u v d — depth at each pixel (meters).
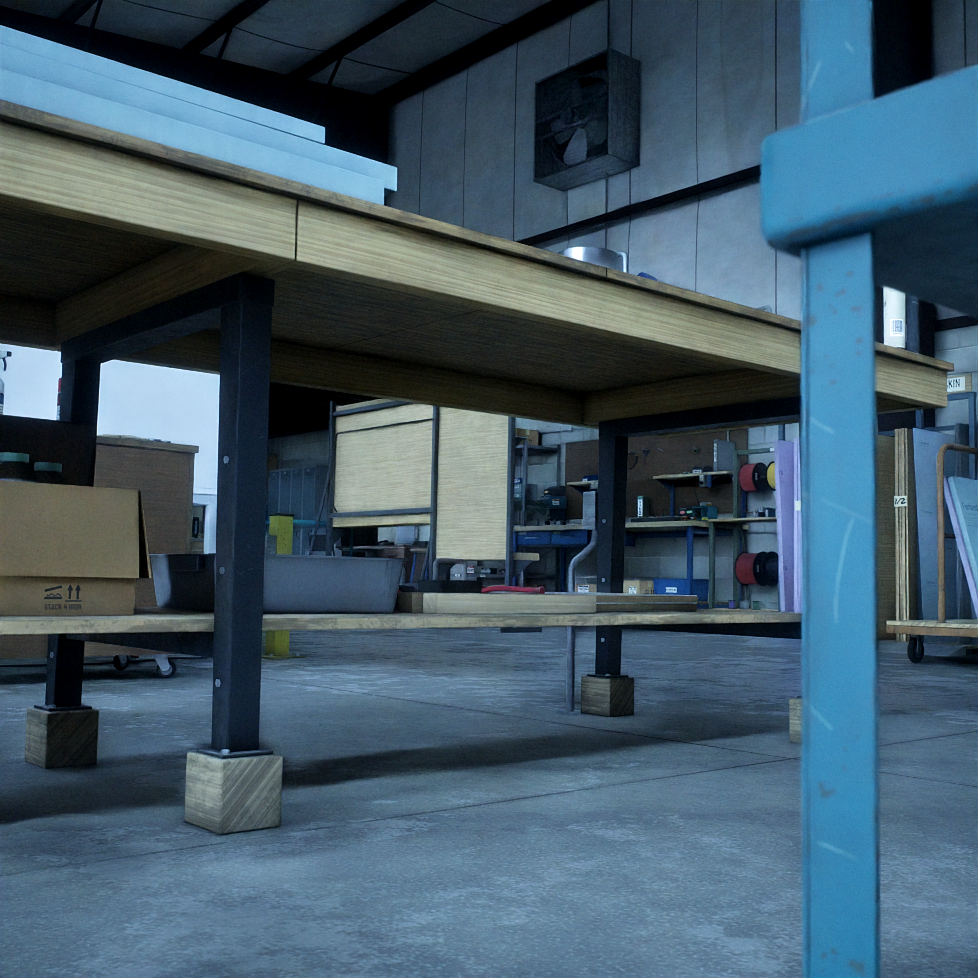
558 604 2.265
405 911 1.221
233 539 1.629
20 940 1.101
